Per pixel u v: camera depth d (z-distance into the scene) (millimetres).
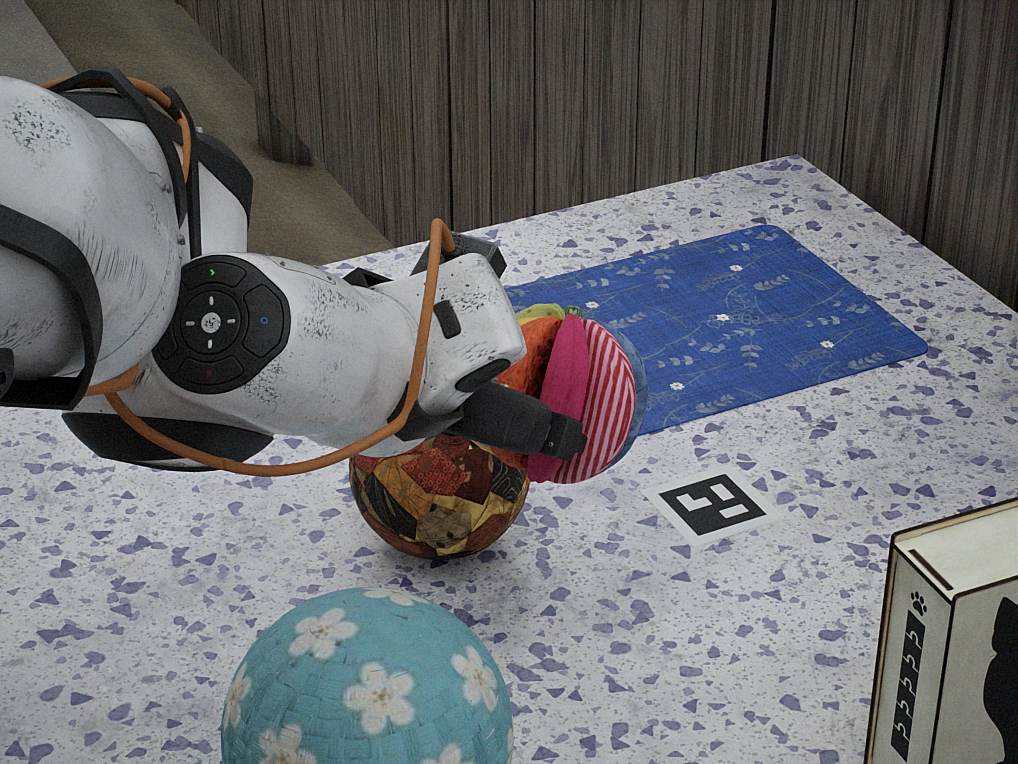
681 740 1372
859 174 2115
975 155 1924
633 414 1277
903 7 1973
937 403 1721
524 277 1905
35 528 1576
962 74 1912
